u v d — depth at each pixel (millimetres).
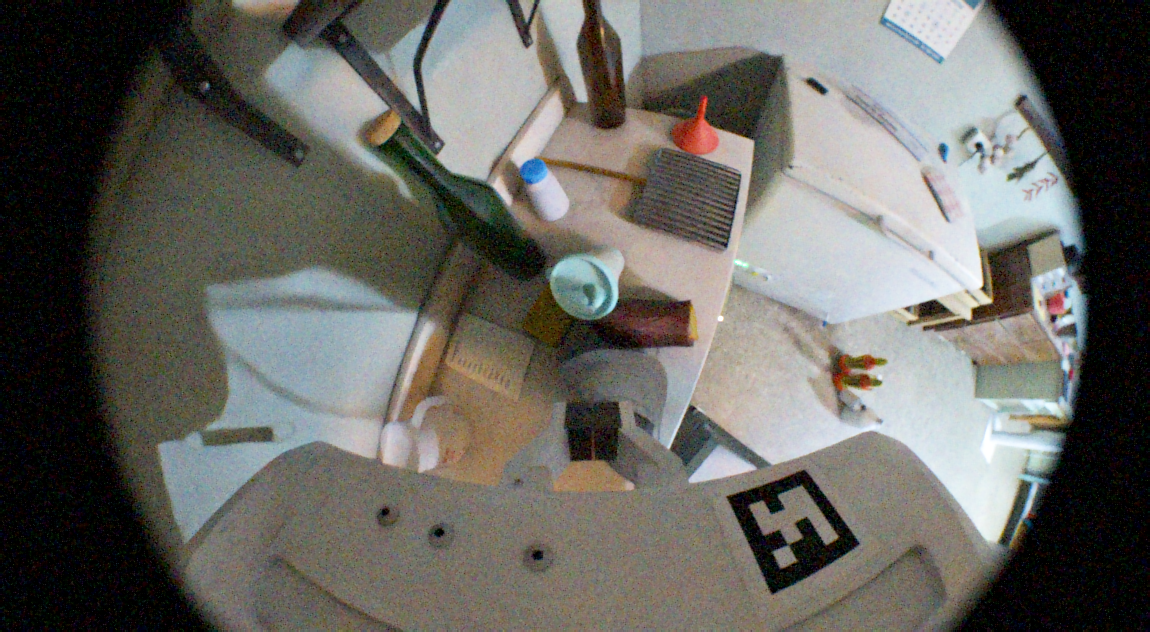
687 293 375
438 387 411
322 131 151
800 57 507
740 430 1030
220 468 84
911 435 734
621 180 438
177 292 60
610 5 465
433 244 357
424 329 365
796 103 449
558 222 440
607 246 365
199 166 57
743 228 755
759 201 616
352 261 240
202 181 64
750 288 1130
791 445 950
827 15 321
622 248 408
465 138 329
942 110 258
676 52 739
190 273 71
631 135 459
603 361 181
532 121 423
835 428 909
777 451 961
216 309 99
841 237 524
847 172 388
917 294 463
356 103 169
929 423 700
